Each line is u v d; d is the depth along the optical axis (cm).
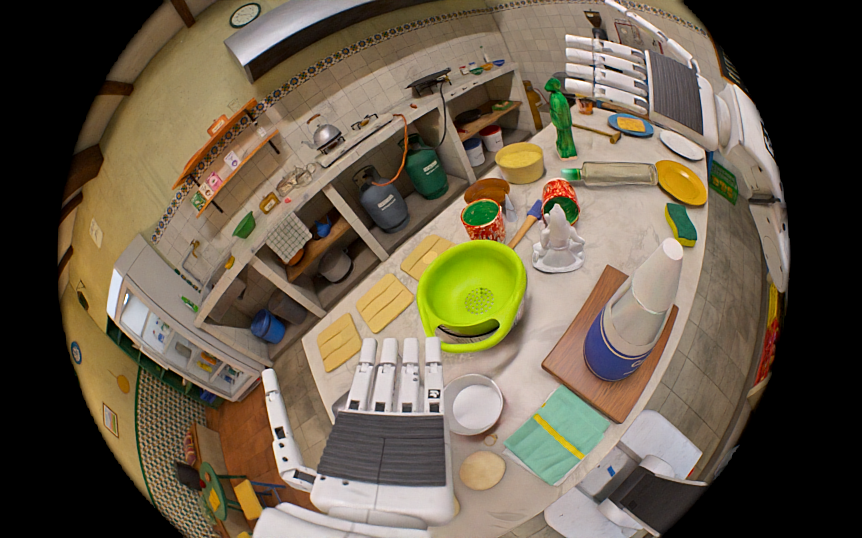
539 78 211.7
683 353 61.3
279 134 148.5
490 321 33.6
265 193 163.9
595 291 34.4
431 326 35.6
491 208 51.6
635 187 43.6
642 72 9.7
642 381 21.6
